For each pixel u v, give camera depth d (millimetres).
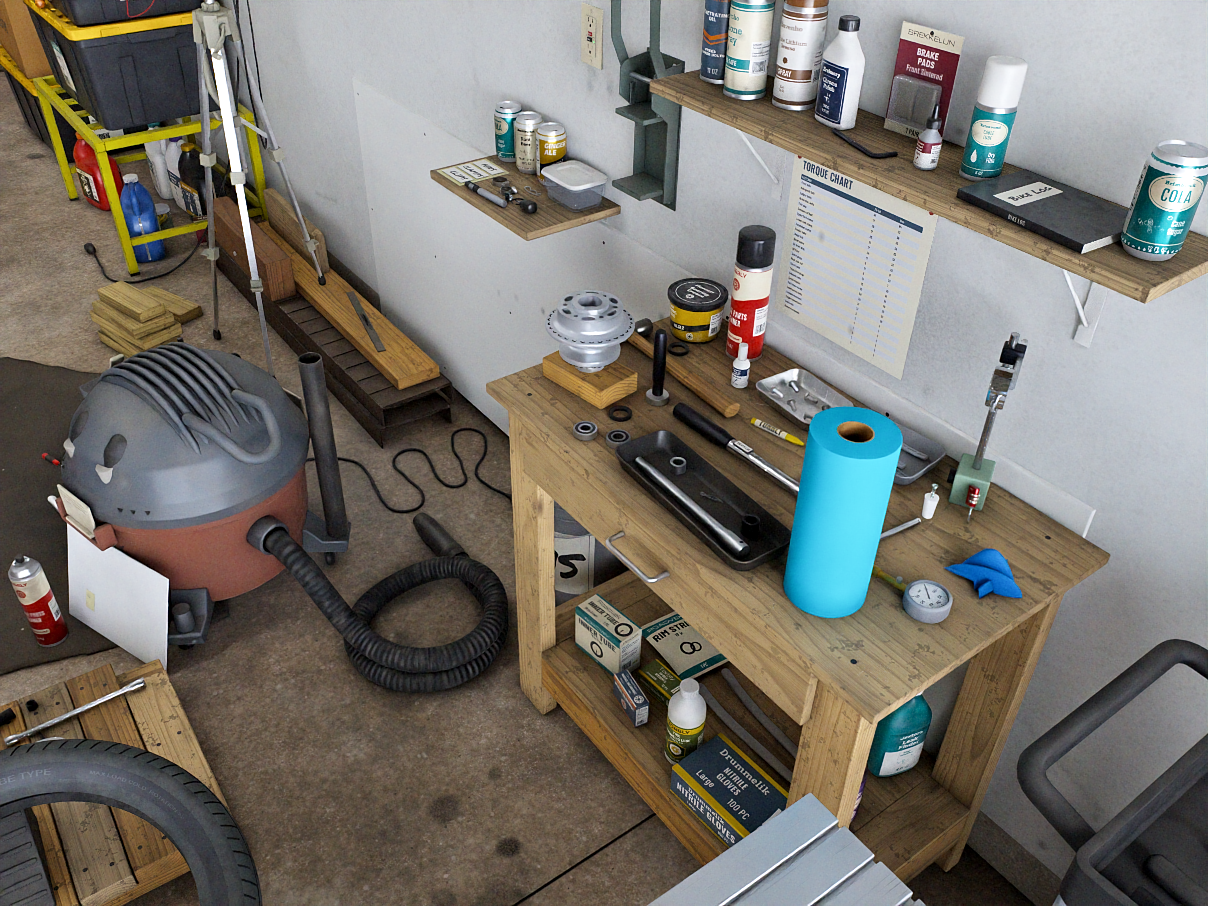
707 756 1847
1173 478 1399
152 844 1868
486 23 2389
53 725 2074
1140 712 1576
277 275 3393
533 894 1928
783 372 1829
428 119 2788
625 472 1635
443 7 2520
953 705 1893
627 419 1747
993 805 1917
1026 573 1462
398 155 2990
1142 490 1443
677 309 1919
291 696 2285
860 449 1243
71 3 3373
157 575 2232
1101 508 1507
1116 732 1627
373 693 2294
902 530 1523
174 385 2215
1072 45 1305
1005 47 1379
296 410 2471
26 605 2301
